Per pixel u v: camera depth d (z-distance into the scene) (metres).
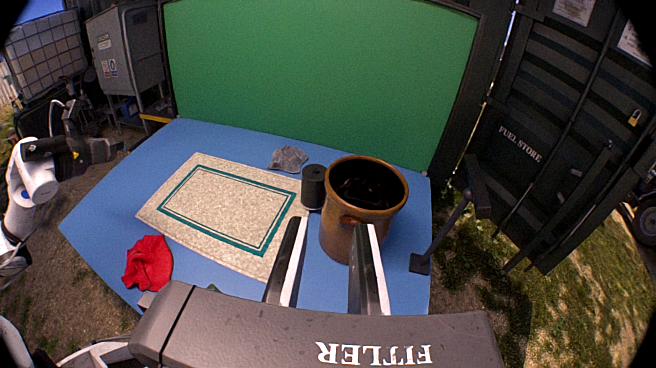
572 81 0.738
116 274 0.474
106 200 0.652
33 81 1.235
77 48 1.683
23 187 0.209
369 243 0.100
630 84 0.431
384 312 0.066
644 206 1.599
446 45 0.580
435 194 1.867
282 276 0.077
